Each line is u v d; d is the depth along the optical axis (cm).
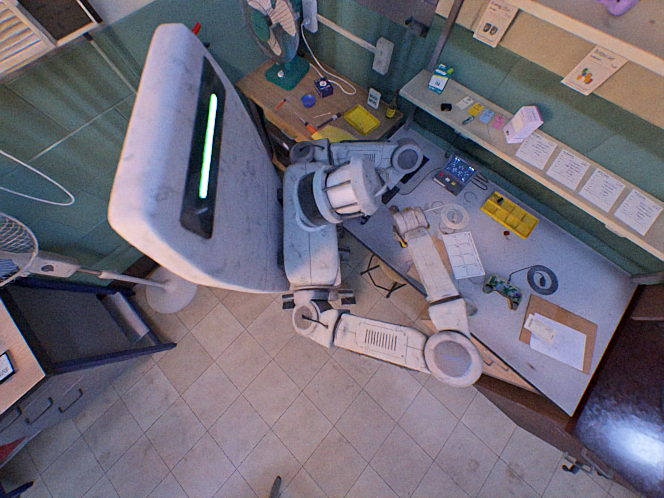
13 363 81.0
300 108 118.0
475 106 84.8
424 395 146.7
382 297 166.2
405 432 140.6
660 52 41.6
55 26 65.1
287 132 126.2
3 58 60.0
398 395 146.9
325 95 119.1
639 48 42.0
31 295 106.2
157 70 30.0
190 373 151.7
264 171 60.3
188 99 31.5
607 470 86.0
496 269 96.0
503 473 133.9
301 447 138.7
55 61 74.3
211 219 33.6
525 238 98.8
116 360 113.0
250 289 47.1
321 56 126.9
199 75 34.7
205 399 146.9
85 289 133.1
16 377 80.1
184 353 155.5
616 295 92.3
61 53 74.2
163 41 31.8
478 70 81.9
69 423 143.2
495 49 74.6
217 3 96.0
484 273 95.3
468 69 83.8
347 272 172.1
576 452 96.3
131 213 23.6
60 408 102.5
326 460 136.6
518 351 86.2
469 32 76.1
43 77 74.6
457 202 106.0
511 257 97.6
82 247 121.6
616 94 63.5
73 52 75.9
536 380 83.1
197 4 91.4
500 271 95.7
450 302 45.2
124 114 97.5
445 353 41.6
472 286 93.9
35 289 110.3
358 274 171.6
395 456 136.9
